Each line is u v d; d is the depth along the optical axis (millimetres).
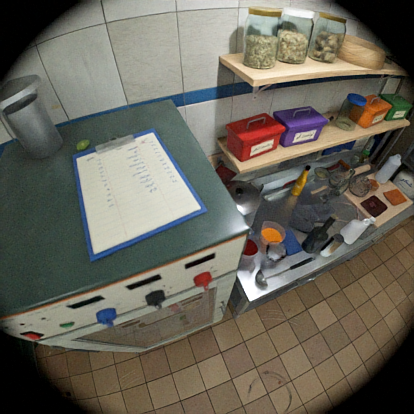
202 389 1363
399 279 1779
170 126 580
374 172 1418
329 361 1432
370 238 1102
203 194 429
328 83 925
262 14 472
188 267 397
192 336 1584
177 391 1356
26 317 316
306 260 1021
